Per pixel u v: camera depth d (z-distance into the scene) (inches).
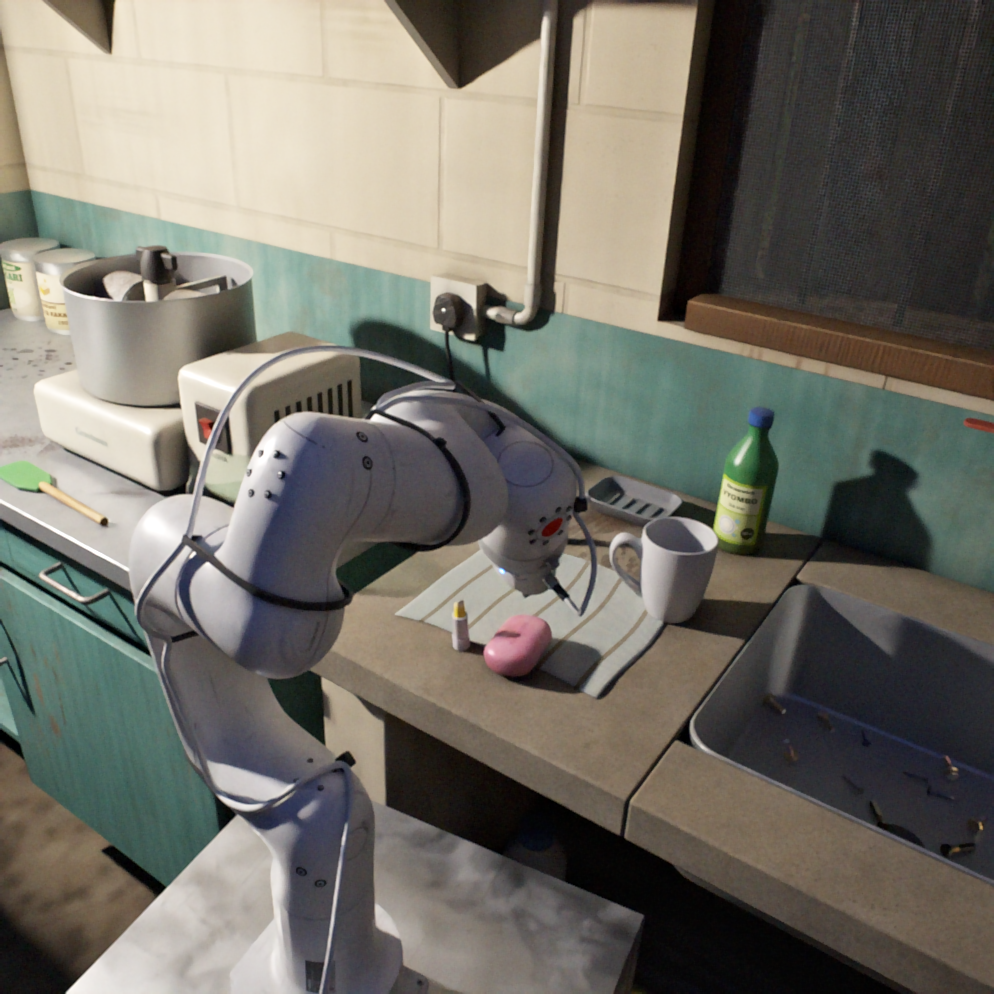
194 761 28.17
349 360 50.95
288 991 29.05
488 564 45.31
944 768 43.84
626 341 51.46
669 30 43.81
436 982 32.73
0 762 78.60
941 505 44.92
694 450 51.61
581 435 55.65
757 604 43.25
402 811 44.91
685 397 50.68
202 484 22.92
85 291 54.49
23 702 61.44
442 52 49.37
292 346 51.17
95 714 55.26
